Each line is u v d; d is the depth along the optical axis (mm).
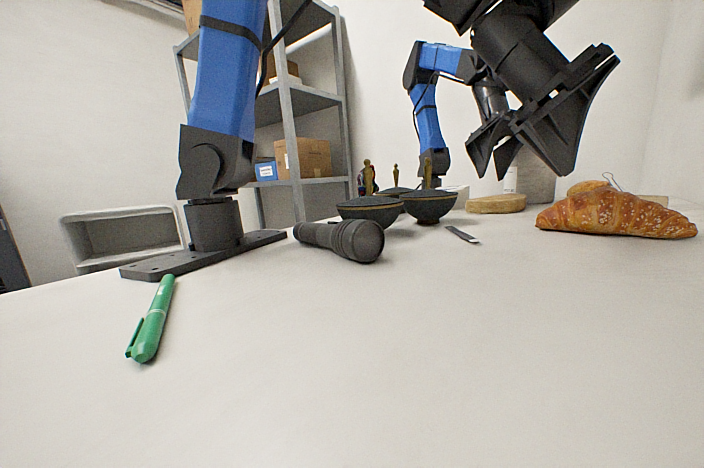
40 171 1622
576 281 198
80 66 1714
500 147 587
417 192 444
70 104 1695
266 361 132
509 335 140
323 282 230
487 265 244
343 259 291
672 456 78
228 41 282
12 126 1526
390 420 96
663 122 710
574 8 879
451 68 634
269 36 1486
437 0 325
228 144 297
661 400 97
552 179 596
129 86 1911
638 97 841
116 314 195
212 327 168
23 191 1577
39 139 1608
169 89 2101
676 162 597
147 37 1967
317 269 264
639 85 834
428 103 771
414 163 1336
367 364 125
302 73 1634
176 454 89
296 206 1264
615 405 96
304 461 84
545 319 152
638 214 290
